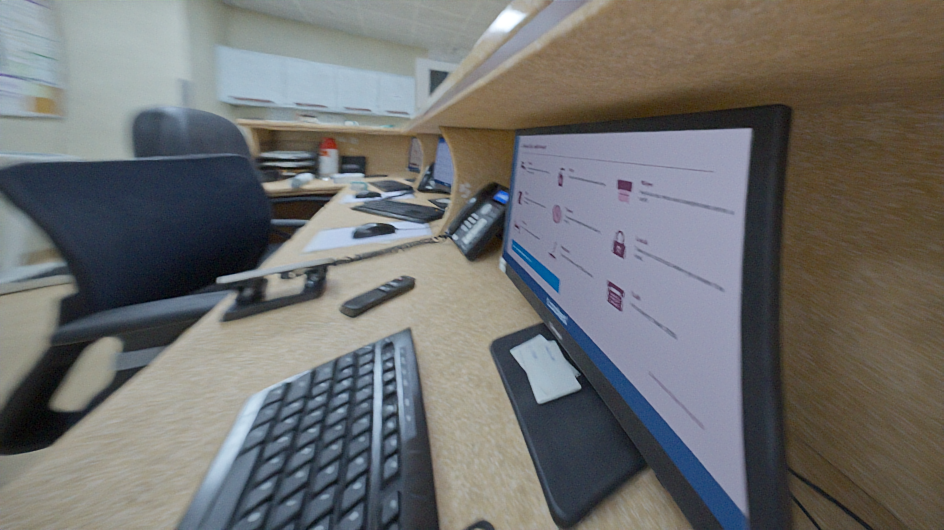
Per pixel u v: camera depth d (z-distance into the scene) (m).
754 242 0.188
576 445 0.305
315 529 0.251
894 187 0.292
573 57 0.157
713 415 0.203
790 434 0.356
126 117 3.176
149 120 1.287
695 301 0.216
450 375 0.395
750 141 0.195
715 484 0.202
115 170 0.923
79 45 3.090
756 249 0.187
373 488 0.270
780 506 0.179
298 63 4.069
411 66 5.003
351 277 0.661
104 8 3.138
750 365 0.187
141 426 0.377
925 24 0.123
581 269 0.338
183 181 1.041
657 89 0.237
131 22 3.188
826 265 0.328
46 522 0.314
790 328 0.355
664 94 0.258
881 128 0.299
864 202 0.306
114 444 0.364
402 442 0.298
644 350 0.252
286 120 4.292
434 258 0.759
